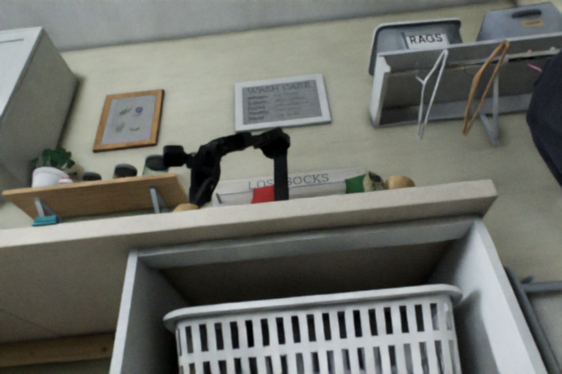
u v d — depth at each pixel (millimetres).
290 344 700
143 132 1713
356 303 726
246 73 1899
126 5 1933
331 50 1946
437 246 847
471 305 771
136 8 1950
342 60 1897
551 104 1307
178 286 930
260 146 1191
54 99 1739
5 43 1669
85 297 945
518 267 1258
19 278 824
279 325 1194
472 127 1598
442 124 1619
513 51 1464
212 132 1697
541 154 1383
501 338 666
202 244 740
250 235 739
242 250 750
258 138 1112
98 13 1957
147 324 750
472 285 757
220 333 1194
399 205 689
